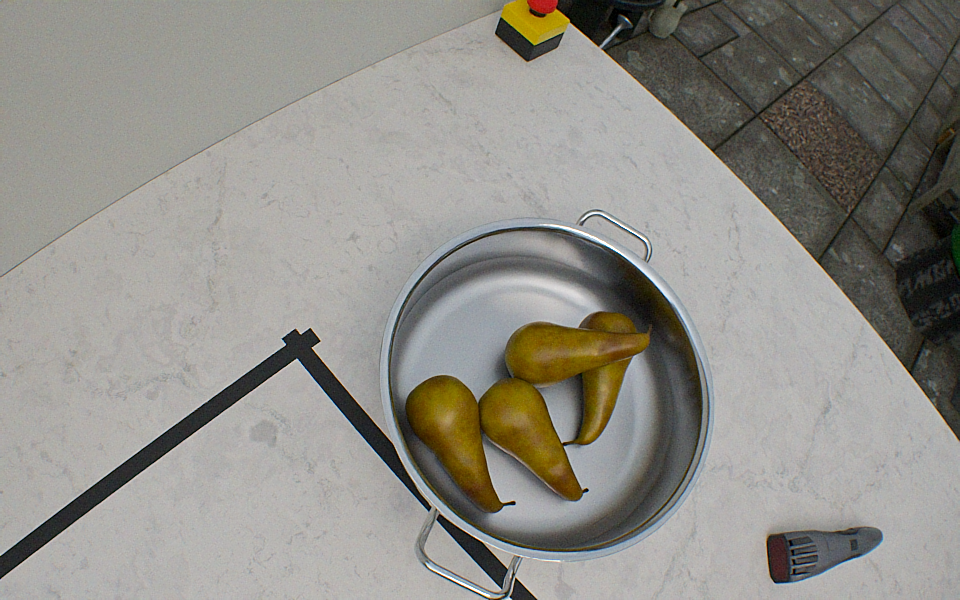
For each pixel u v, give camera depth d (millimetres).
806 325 676
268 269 545
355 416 506
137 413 458
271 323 523
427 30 709
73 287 488
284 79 592
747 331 648
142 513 425
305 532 454
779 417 608
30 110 374
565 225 532
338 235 578
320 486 473
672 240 677
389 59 698
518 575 478
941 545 587
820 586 530
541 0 699
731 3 2685
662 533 522
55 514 403
